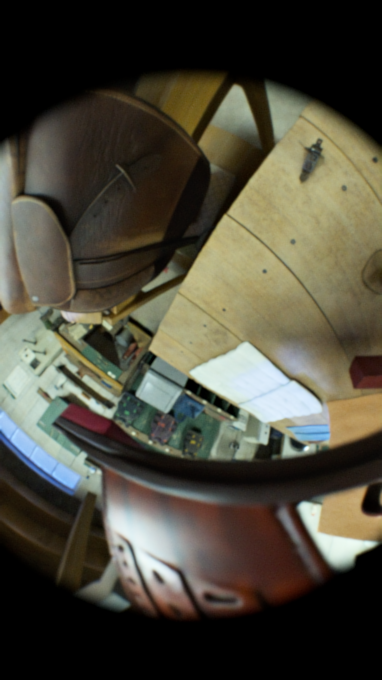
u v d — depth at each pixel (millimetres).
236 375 377
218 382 443
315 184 68
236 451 2012
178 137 78
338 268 118
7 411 841
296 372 285
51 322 1386
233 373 376
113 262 199
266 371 311
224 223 149
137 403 1608
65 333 1200
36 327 1405
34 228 86
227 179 380
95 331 1855
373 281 96
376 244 68
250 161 303
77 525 440
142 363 1679
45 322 1261
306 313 186
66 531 430
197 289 247
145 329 1883
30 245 102
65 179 62
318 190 71
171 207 201
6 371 988
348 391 240
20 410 946
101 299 249
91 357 1237
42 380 1237
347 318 151
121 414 1458
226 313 259
